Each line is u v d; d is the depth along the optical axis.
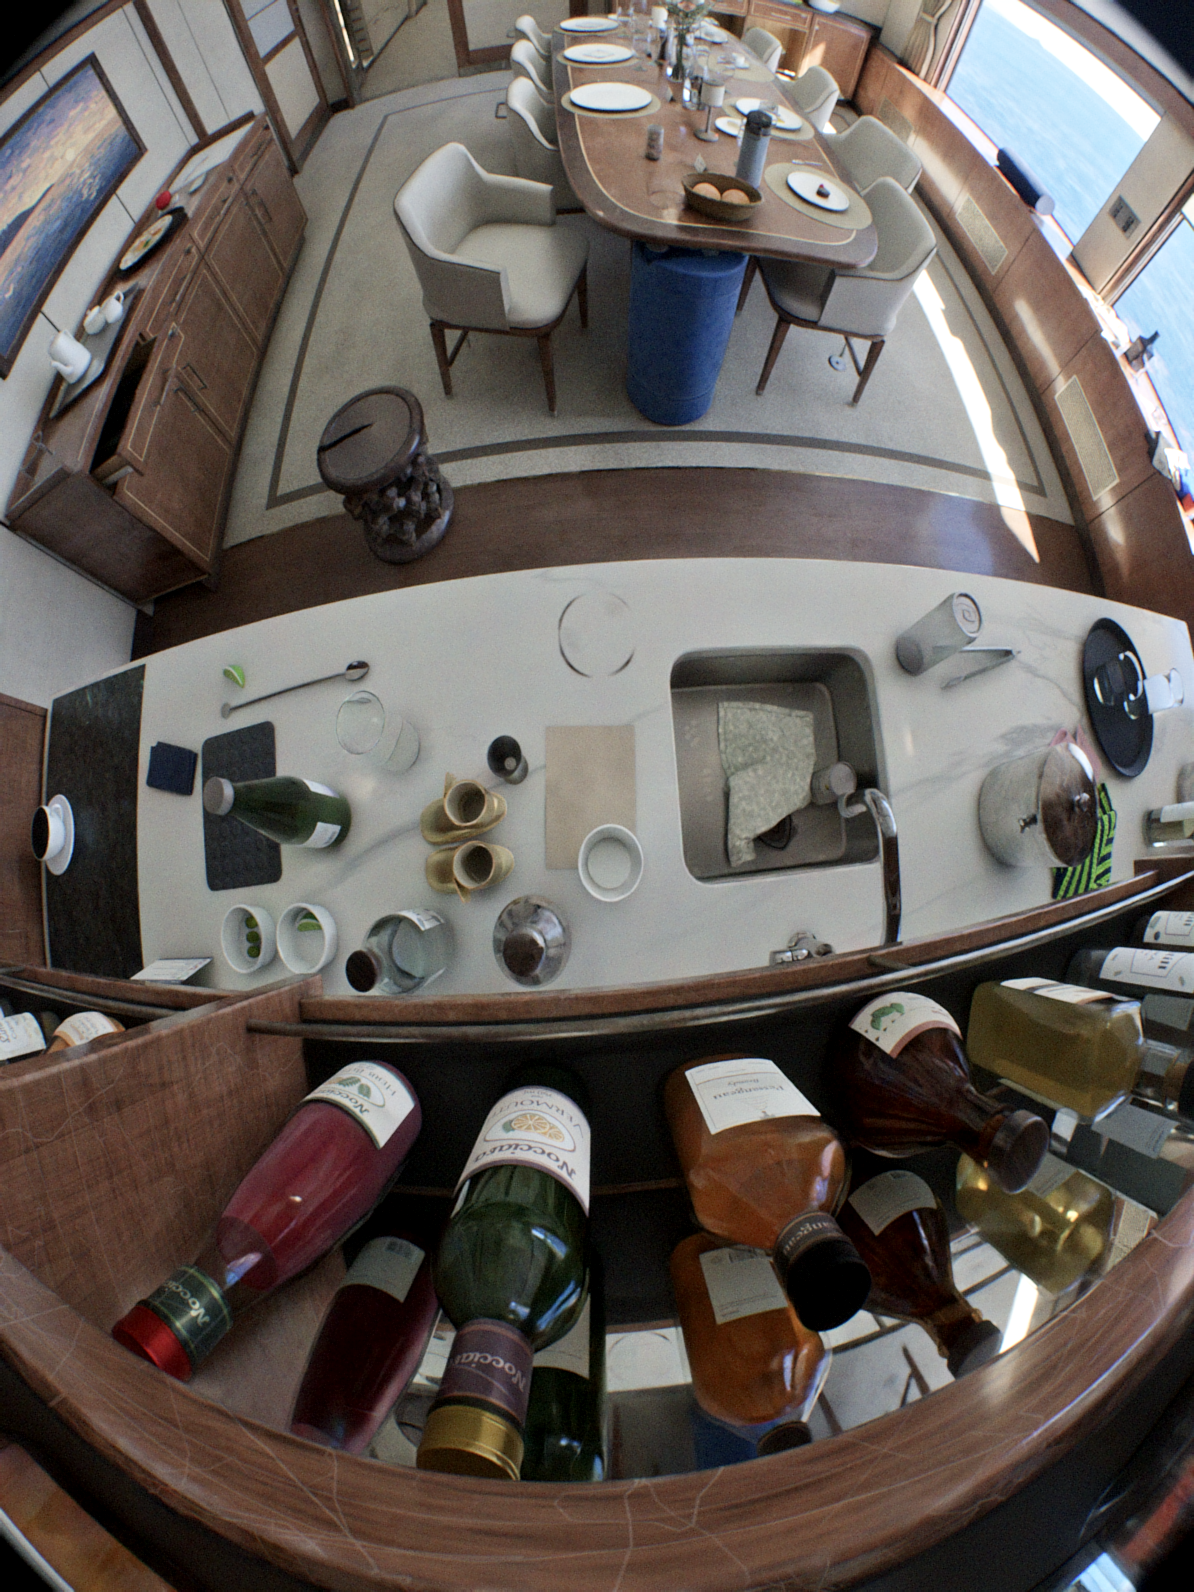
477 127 2.024
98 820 0.749
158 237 0.946
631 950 0.737
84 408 0.892
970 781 0.756
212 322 1.332
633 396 1.741
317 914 0.695
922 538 1.759
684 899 0.743
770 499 1.764
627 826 0.748
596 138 1.098
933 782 0.756
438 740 0.760
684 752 0.931
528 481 1.768
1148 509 1.257
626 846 0.733
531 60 1.250
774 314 1.849
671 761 0.758
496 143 1.995
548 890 0.744
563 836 0.747
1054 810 0.580
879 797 0.494
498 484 1.767
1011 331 1.770
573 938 0.739
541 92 1.251
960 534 1.764
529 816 0.752
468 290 1.246
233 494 1.783
